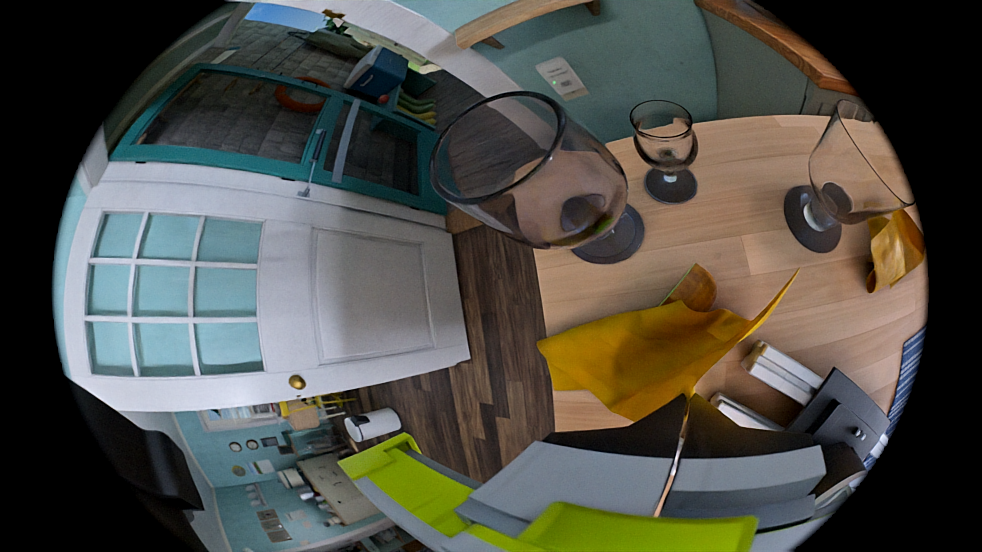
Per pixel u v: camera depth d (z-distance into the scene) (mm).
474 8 192
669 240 197
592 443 57
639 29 202
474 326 1494
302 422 2213
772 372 113
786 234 126
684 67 285
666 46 232
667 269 199
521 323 1315
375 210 1244
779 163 116
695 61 248
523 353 1302
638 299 214
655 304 205
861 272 64
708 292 141
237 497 1232
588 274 243
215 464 1449
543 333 1242
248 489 1542
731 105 317
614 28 219
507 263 1373
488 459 1410
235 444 1903
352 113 1109
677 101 432
